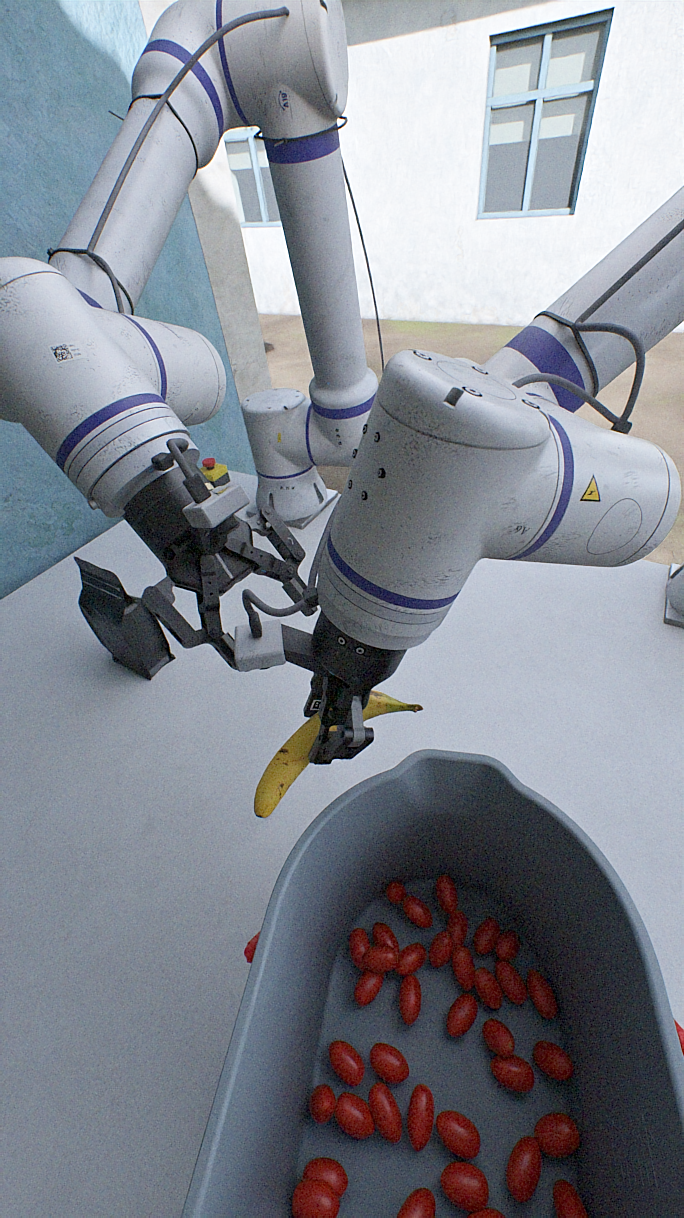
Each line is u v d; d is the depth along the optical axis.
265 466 1.214
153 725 0.851
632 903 0.380
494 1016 0.532
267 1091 0.383
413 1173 0.460
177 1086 0.515
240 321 1.657
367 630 0.321
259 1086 0.366
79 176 1.125
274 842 0.688
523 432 0.239
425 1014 0.537
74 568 1.219
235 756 0.794
